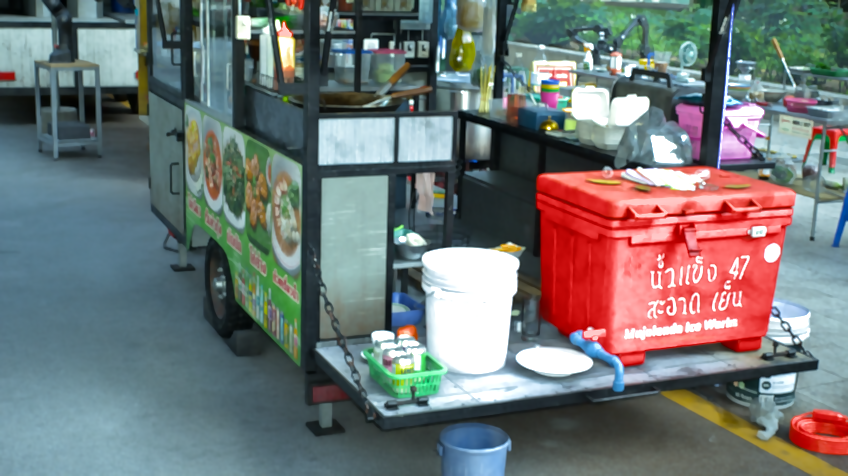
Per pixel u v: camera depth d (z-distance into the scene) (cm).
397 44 614.1
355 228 388.2
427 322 371.8
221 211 476.2
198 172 509.6
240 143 442.5
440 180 503.7
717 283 380.5
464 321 361.0
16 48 1057.8
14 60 1059.4
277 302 410.5
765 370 382.5
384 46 645.4
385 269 396.0
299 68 581.9
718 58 425.4
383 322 400.2
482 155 694.6
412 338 362.3
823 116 713.2
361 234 389.6
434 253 377.7
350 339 396.2
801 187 755.3
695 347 399.8
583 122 478.3
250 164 431.5
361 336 399.6
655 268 368.8
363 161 383.6
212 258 512.7
